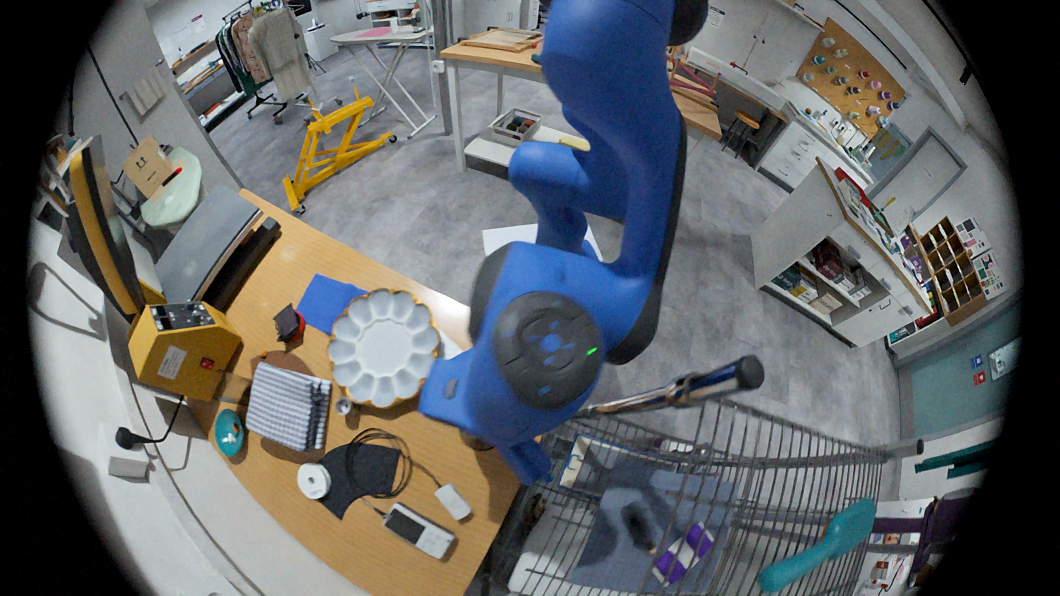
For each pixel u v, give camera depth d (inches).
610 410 14.02
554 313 6.52
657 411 48.73
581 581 11.53
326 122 54.36
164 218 20.08
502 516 15.43
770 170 91.62
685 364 53.69
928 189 42.29
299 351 19.30
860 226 32.89
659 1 5.43
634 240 9.50
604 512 14.05
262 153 79.39
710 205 79.35
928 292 39.42
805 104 72.85
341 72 117.37
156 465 5.53
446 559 13.35
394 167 75.15
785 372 53.37
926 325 39.65
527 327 6.24
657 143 7.52
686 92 43.40
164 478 5.47
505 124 75.15
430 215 67.00
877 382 51.17
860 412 46.30
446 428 18.17
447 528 14.59
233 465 13.13
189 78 66.53
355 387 18.08
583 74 6.69
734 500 13.96
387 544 13.27
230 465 13.02
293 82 76.46
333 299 21.87
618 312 9.12
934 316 34.81
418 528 13.50
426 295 22.99
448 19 117.24
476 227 66.16
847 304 52.15
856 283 45.63
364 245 61.44
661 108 6.99
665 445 38.54
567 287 9.00
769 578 3.47
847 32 35.68
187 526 4.48
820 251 49.71
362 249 60.86
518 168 18.31
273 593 5.72
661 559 11.84
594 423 47.28
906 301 32.52
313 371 18.73
